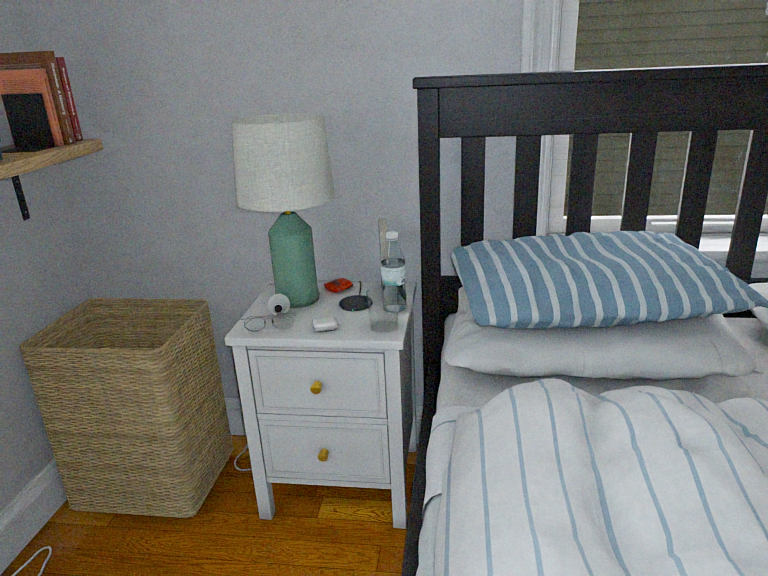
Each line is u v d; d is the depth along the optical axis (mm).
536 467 790
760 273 1590
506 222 1646
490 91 1427
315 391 1450
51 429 1625
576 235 1398
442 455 1054
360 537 1593
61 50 1626
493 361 1194
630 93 1388
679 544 660
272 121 1566
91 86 1653
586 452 830
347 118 1594
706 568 616
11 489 1582
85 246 1851
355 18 1496
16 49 1585
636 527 701
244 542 1595
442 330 1689
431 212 1548
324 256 1758
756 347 1369
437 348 1700
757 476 721
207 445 1764
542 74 1379
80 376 1541
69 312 1734
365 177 1650
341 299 1606
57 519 1706
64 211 1779
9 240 1567
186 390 1627
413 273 1741
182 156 1697
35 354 1534
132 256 1843
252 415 1534
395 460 1529
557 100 1415
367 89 1559
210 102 1626
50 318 1724
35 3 1586
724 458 742
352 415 1497
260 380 1493
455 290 1636
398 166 1626
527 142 1466
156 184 1740
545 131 1445
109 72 1631
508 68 1494
